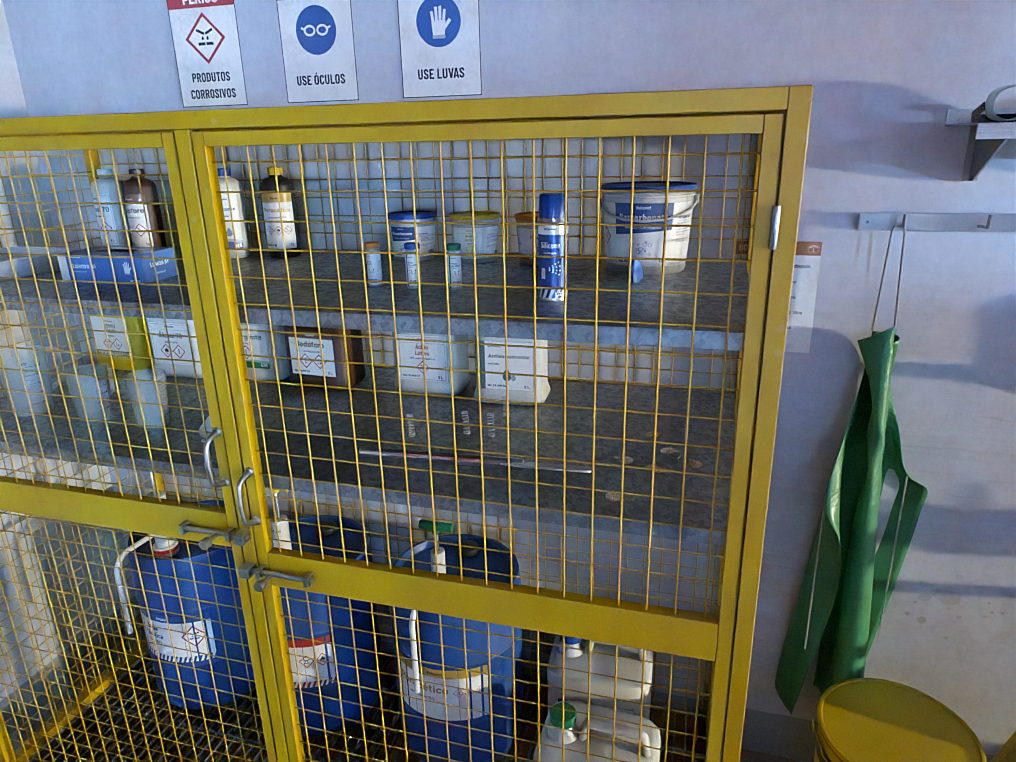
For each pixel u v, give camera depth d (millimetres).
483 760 2013
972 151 1545
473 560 2079
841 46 1555
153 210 1957
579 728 1759
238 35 1937
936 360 1702
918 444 1776
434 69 1817
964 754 1638
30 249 1851
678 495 1318
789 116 937
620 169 1768
